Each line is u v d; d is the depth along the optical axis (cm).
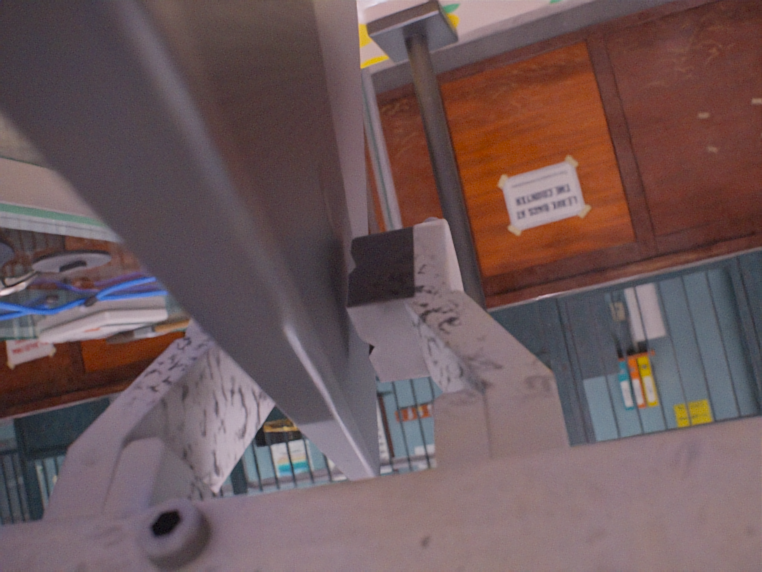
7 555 5.8
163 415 8.0
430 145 49.1
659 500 5.0
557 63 223.6
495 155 228.5
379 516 5.4
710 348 391.9
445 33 50.4
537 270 223.2
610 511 5.0
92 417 291.1
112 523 5.9
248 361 5.2
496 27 228.7
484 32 230.7
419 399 438.9
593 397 409.3
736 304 384.9
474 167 230.4
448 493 5.5
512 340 7.5
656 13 214.7
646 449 5.4
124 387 263.3
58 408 296.5
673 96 213.4
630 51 217.3
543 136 224.3
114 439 7.5
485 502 5.3
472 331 7.7
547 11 224.4
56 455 294.4
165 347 262.1
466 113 231.6
